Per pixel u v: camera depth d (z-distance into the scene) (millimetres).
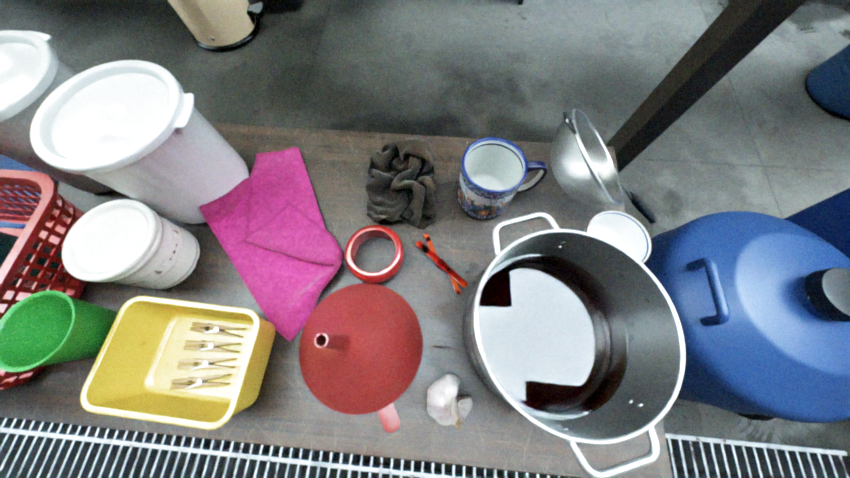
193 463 963
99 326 352
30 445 953
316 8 1679
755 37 410
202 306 361
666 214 1196
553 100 1416
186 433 373
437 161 515
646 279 314
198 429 375
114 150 327
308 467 907
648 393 293
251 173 493
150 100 352
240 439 370
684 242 584
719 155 1294
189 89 1468
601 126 1358
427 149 480
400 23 1625
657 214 1196
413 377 386
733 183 1243
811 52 1511
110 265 362
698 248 565
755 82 1443
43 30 1638
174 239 409
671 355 290
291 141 534
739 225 571
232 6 1440
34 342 342
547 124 1365
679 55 1514
